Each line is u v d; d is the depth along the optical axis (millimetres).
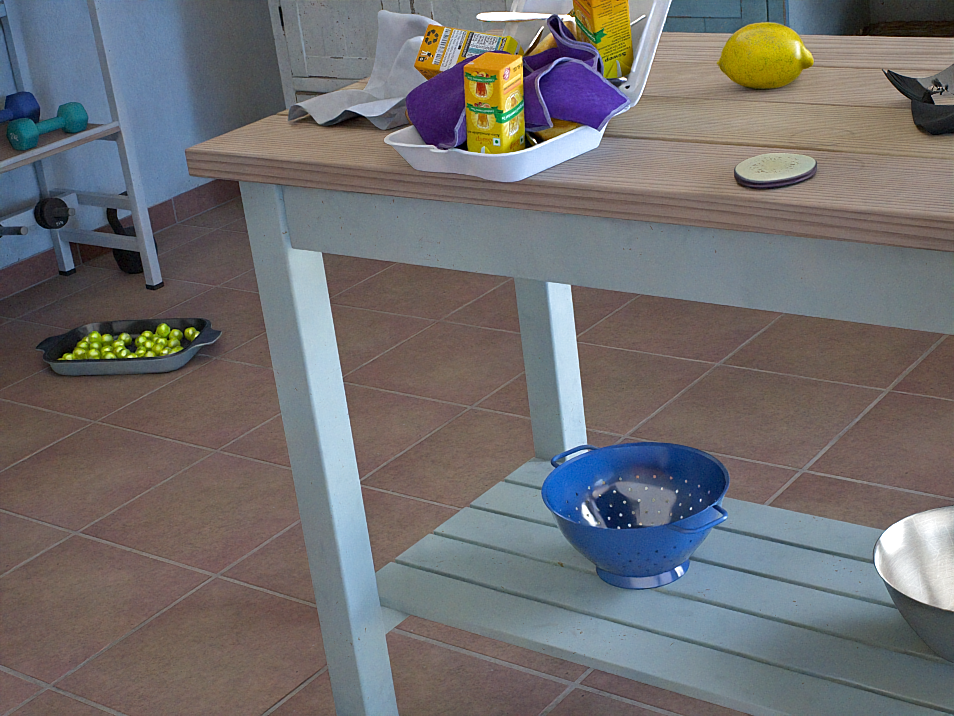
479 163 1582
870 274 1452
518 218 1671
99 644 2560
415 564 2199
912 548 1930
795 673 1855
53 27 4256
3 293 4239
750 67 1773
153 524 2926
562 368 2391
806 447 2892
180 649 2516
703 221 1492
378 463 3047
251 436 3233
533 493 2348
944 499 2659
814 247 1476
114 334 3833
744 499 2742
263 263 1918
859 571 2042
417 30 1963
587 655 1942
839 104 1710
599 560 2035
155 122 4579
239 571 2724
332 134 1861
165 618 2610
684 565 2094
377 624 2121
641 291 1612
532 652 2388
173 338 3703
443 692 2320
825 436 2923
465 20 3839
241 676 2423
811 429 2956
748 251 1520
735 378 3207
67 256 4349
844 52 1923
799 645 1907
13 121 3856
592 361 3375
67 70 4311
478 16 1793
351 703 2141
